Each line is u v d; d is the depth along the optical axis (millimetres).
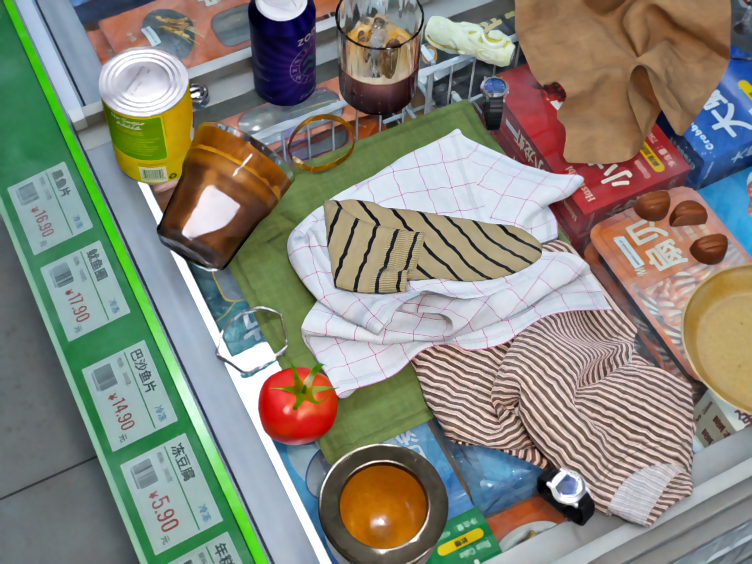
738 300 927
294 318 913
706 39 1042
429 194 956
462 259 921
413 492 787
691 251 952
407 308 888
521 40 1060
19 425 1746
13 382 1783
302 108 1311
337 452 854
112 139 949
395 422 868
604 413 833
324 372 889
